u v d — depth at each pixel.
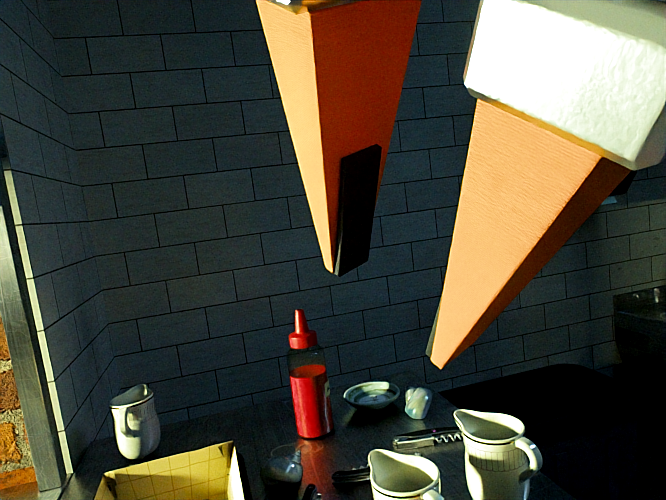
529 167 0.056
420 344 1.310
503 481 0.497
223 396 1.190
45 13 0.994
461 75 1.271
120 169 1.088
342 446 0.708
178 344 1.152
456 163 1.290
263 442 0.751
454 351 0.091
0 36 0.727
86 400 0.862
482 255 0.070
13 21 0.794
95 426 0.891
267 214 1.178
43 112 0.877
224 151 1.140
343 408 0.836
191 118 1.116
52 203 0.846
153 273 1.124
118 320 1.115
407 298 1.289
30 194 0.748
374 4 0.080
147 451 0.742
